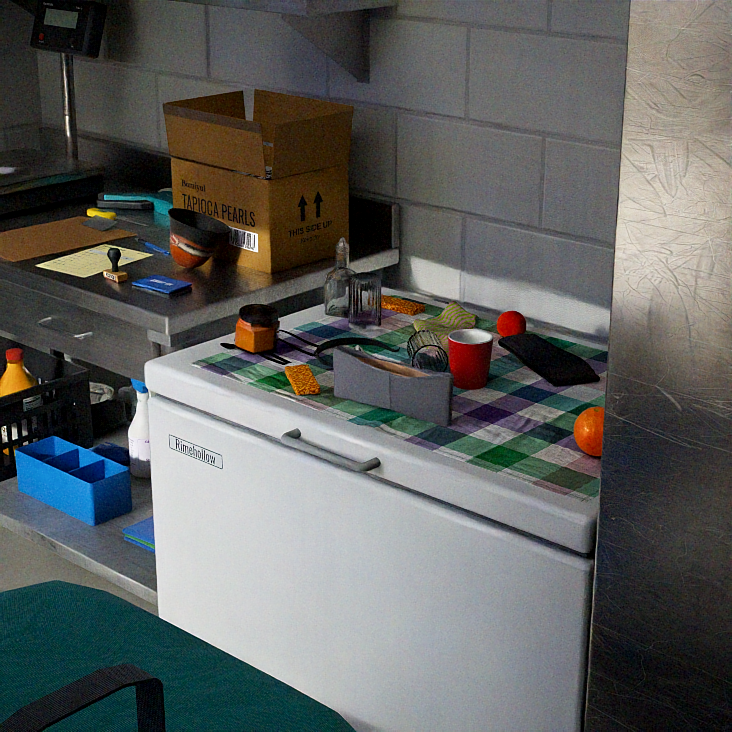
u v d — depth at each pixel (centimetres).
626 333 191.6
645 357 190.6
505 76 299.1
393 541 240.7
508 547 223.7
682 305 184.8
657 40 177.5
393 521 239.5
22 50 399.8
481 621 231.7
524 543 221.8
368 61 322.4
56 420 393.8
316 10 295.2
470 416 248.0
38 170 361.0
